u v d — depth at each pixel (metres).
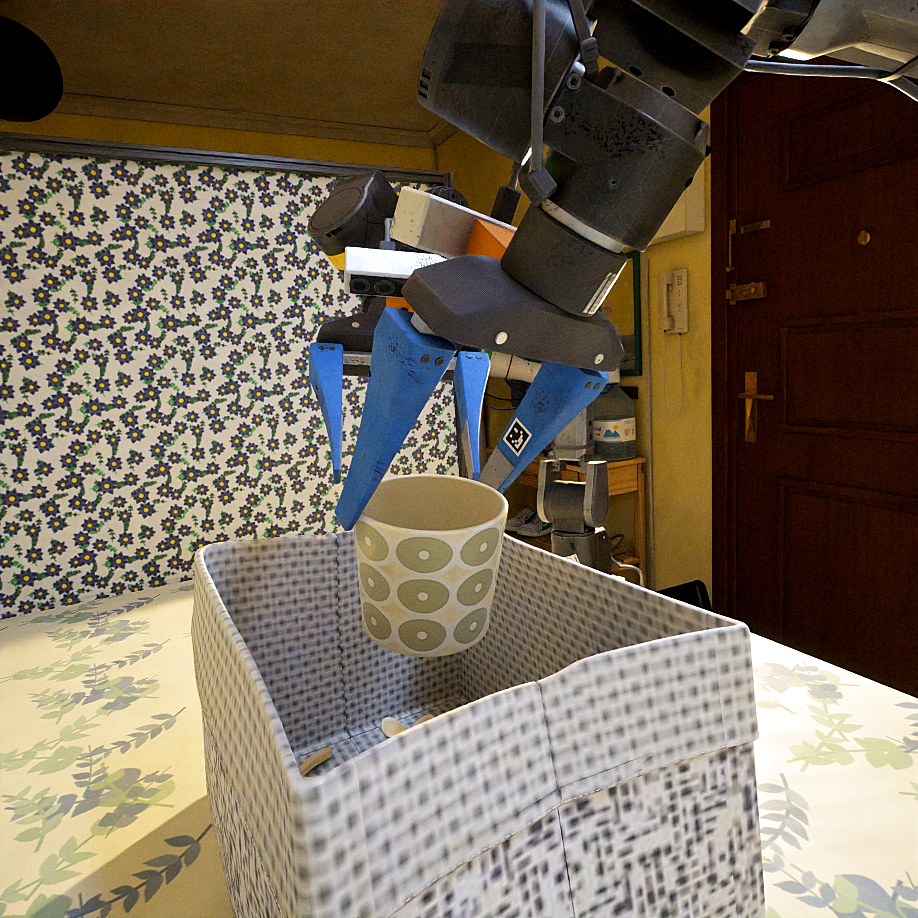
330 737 0.578
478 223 0.313
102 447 0.987
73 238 0.940
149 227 0.986
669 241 2.341
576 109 0.242
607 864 0.299
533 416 0.362
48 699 0.697
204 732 0.439
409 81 3.100
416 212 0.299
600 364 0.324
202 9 2.371
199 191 1.015
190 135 3.294
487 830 0.263
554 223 0.265
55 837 0.485
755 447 2.126
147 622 0.898
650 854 0.306
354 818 0.226
